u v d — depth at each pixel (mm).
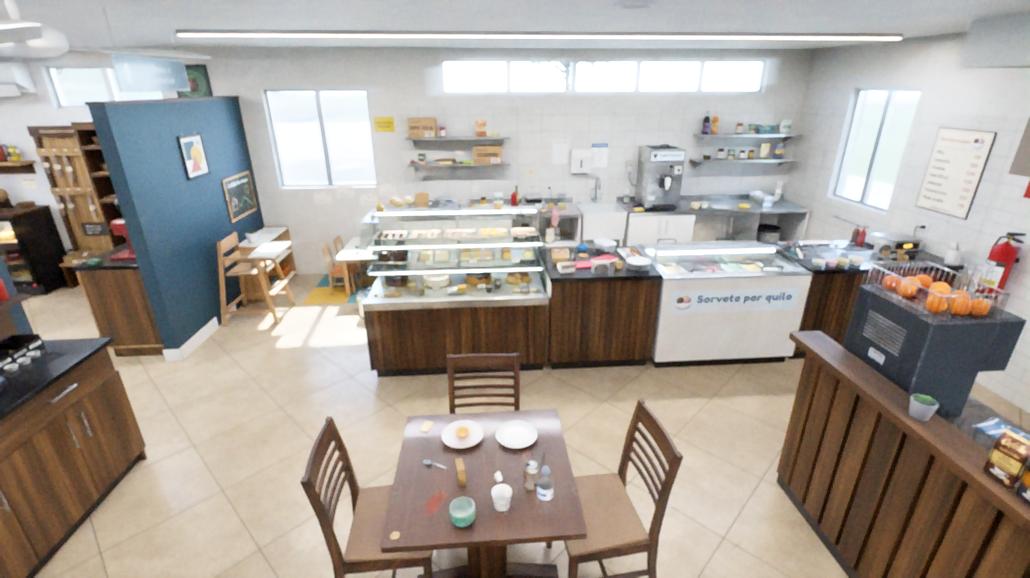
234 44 5133
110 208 5778
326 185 6188
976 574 1795
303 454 3322
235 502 2940
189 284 4614
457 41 4850
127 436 3084
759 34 4108
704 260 4395
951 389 2182
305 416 3705
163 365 4387
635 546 2167
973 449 1803
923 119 4526
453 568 2448
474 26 3636
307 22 3387
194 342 4644
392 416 3702
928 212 4505
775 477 3118
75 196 5923
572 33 3994
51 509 2535
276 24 3491
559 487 2062
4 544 2285
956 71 4200
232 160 5488
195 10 2843
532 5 2695
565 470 2153
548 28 3773
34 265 5693
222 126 5297
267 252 5001
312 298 5755
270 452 3341
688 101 6074
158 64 3096
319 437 2143
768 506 2903
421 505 1975
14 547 2332
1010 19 3125
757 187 6564
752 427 3574
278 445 3406
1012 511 1558
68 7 2725
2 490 2288
